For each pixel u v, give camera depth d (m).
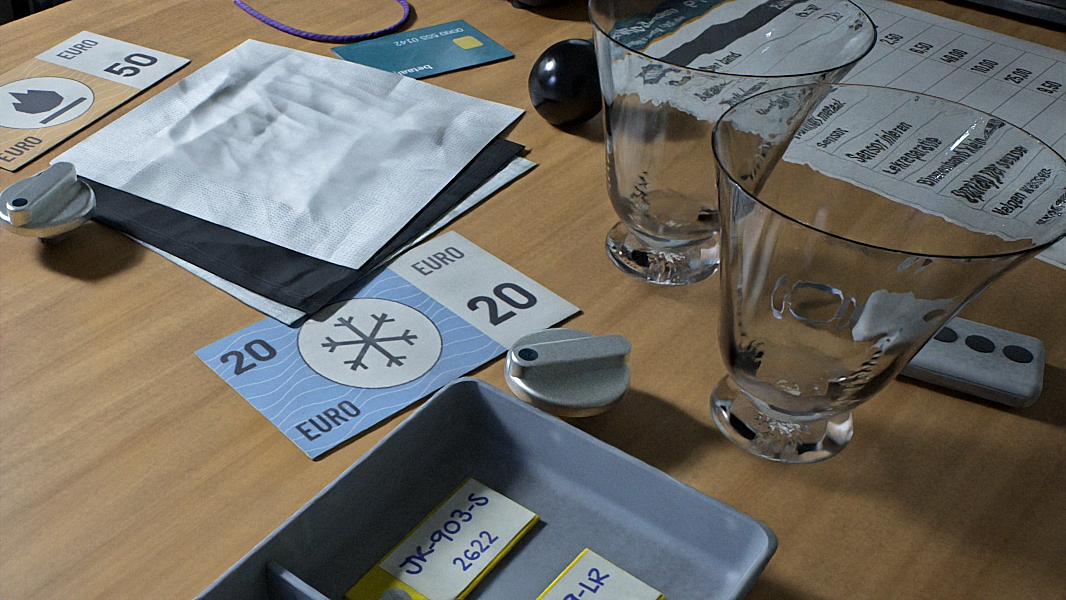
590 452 0.317
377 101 0.522
